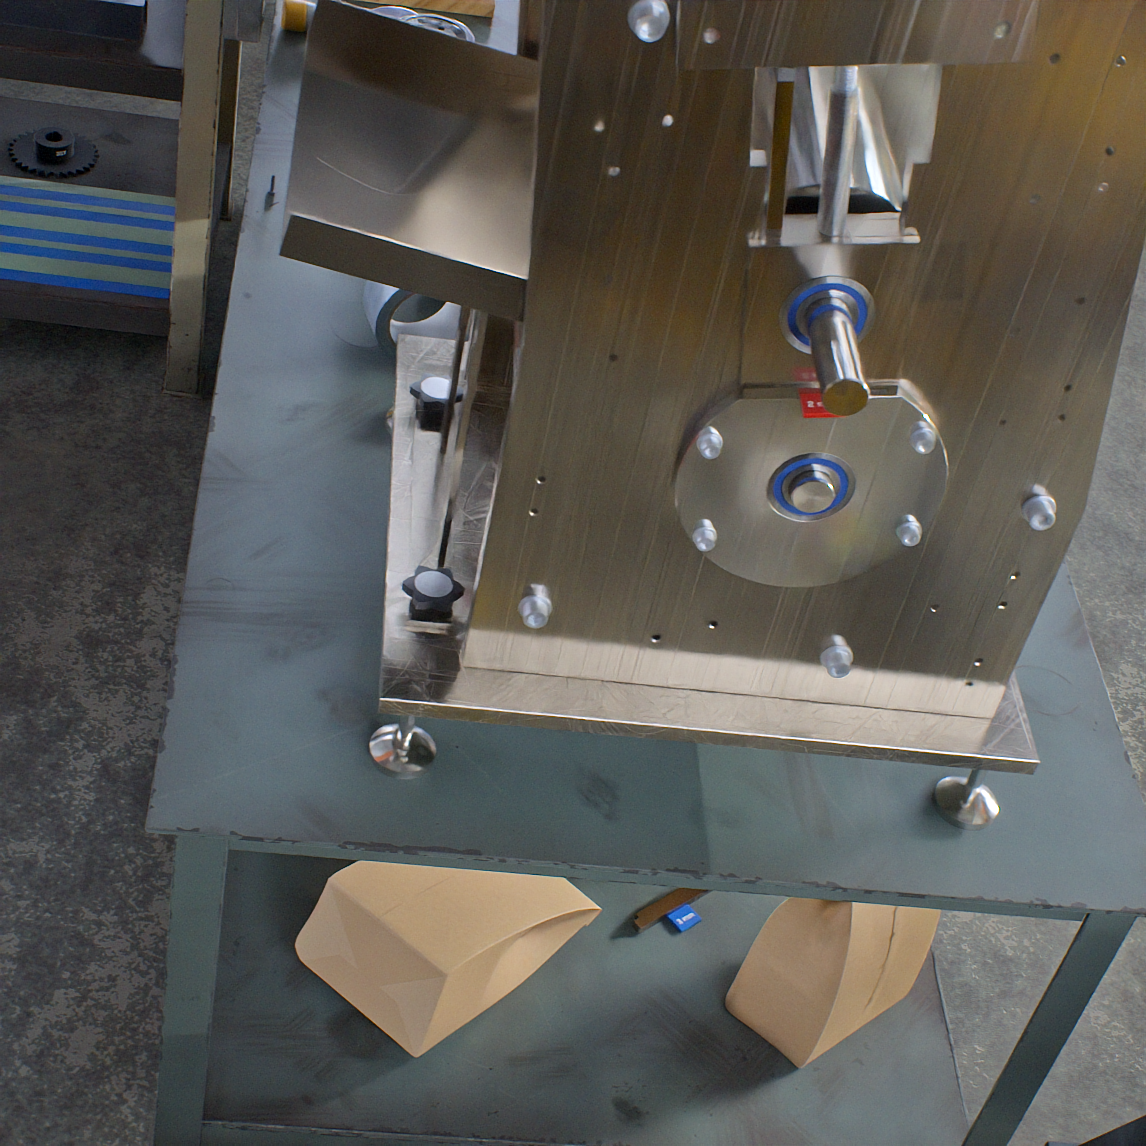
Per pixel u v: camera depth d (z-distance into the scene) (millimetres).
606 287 1354
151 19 2655
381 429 1934
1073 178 1309
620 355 1392
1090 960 1711
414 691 1560
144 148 3112
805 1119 1954
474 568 1677
